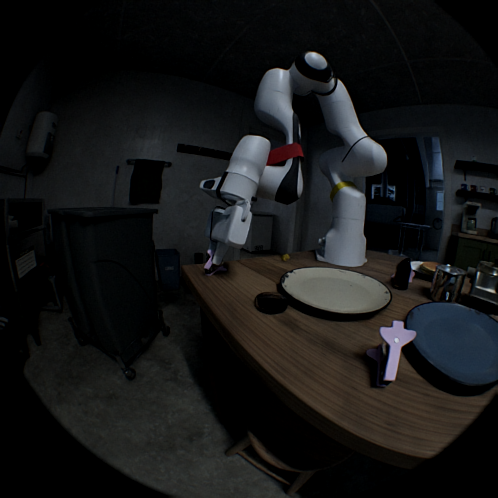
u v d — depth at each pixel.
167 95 1.545
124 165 1.442
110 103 1.131
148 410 0.376
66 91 0.628
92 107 0.992
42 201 0.577
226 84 1.866
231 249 2.422
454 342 0.103
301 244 3.278
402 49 0.686
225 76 1.685
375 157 0.410
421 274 0.369
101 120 1.127
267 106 0.409
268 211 4.041
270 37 1.021
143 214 0.765
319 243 0.612
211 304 0.249
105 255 0.515
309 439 0.178
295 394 0.105
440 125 1.228
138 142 1.488
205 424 0.407
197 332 1.103
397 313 0.219
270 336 0.188
